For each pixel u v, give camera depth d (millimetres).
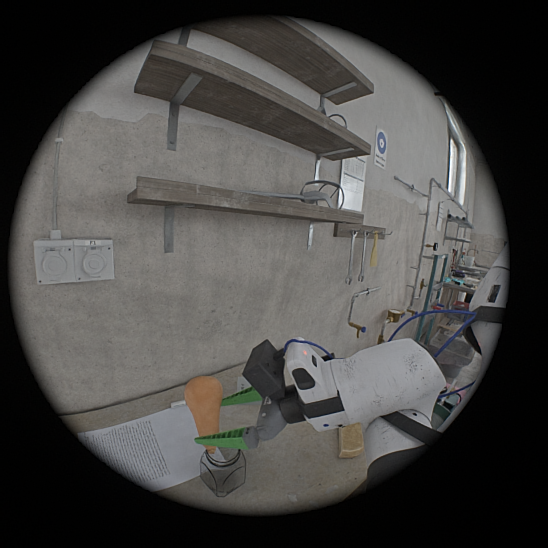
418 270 1695
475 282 2338
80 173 415
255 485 370
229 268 688
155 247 544
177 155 531
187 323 637
